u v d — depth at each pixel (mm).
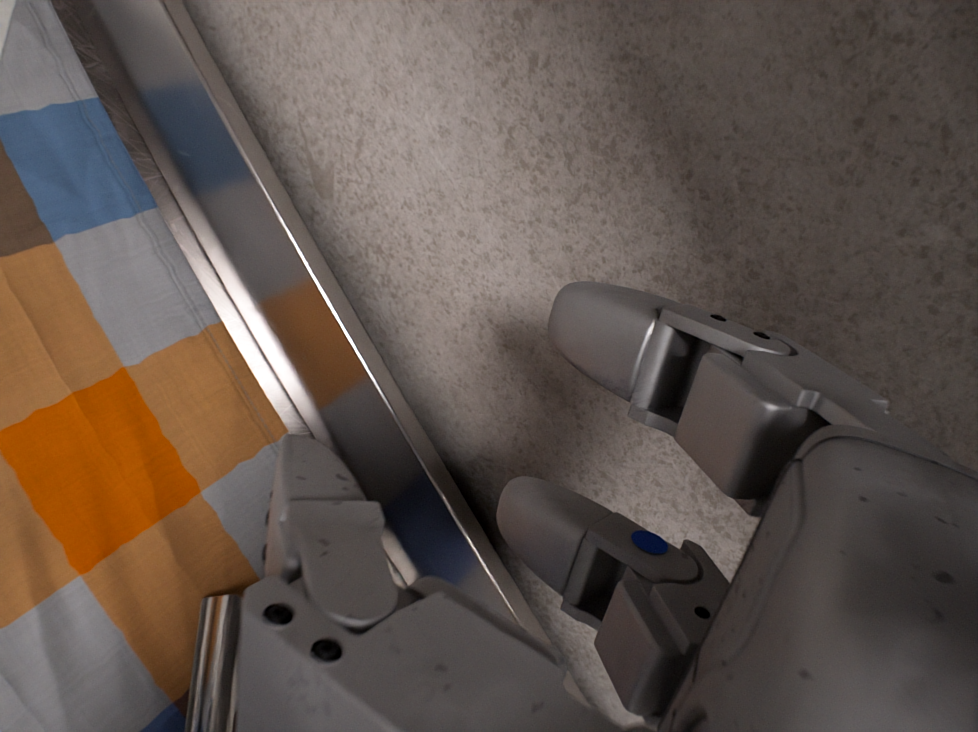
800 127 184
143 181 296
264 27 265
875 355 199
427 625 81
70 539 232
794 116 183
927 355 190
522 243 247
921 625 58
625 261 230
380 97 252
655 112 203
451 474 319
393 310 294
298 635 74
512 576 328
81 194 272
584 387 260
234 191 284
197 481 277
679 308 146
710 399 126
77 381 251
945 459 86
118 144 292
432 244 268
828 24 168
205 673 243
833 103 176
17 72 262
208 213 299
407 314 291
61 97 276
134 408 266
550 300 252
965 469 84
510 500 182
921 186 173
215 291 311
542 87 218
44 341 245
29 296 245
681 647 132
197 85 269
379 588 85
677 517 263
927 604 60
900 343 193
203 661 246
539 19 209
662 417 147
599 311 153
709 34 185
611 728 71
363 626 79
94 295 266
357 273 296
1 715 195
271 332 311
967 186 167
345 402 304
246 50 275
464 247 261
